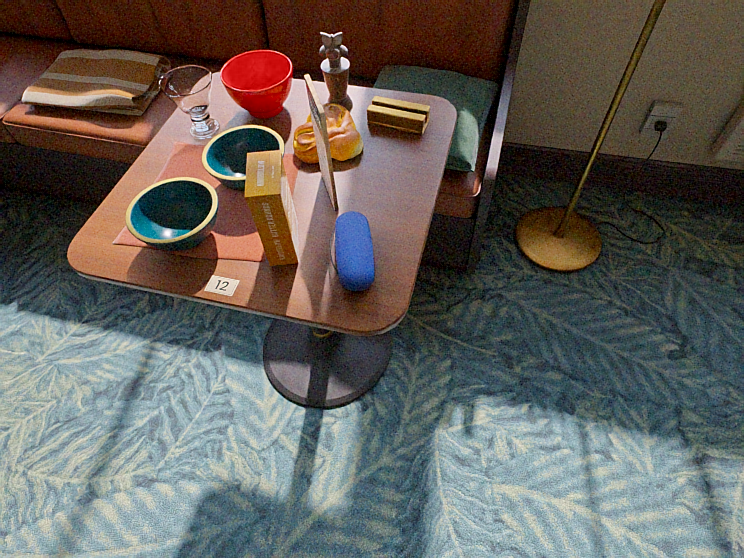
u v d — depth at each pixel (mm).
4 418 1467
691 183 1796
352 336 1541
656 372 1456
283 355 1519
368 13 1440
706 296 1599
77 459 1385
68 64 1666
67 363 1562
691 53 1463
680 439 1343
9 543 1272
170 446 1393
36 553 1255
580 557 1193
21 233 1898
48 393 1506
